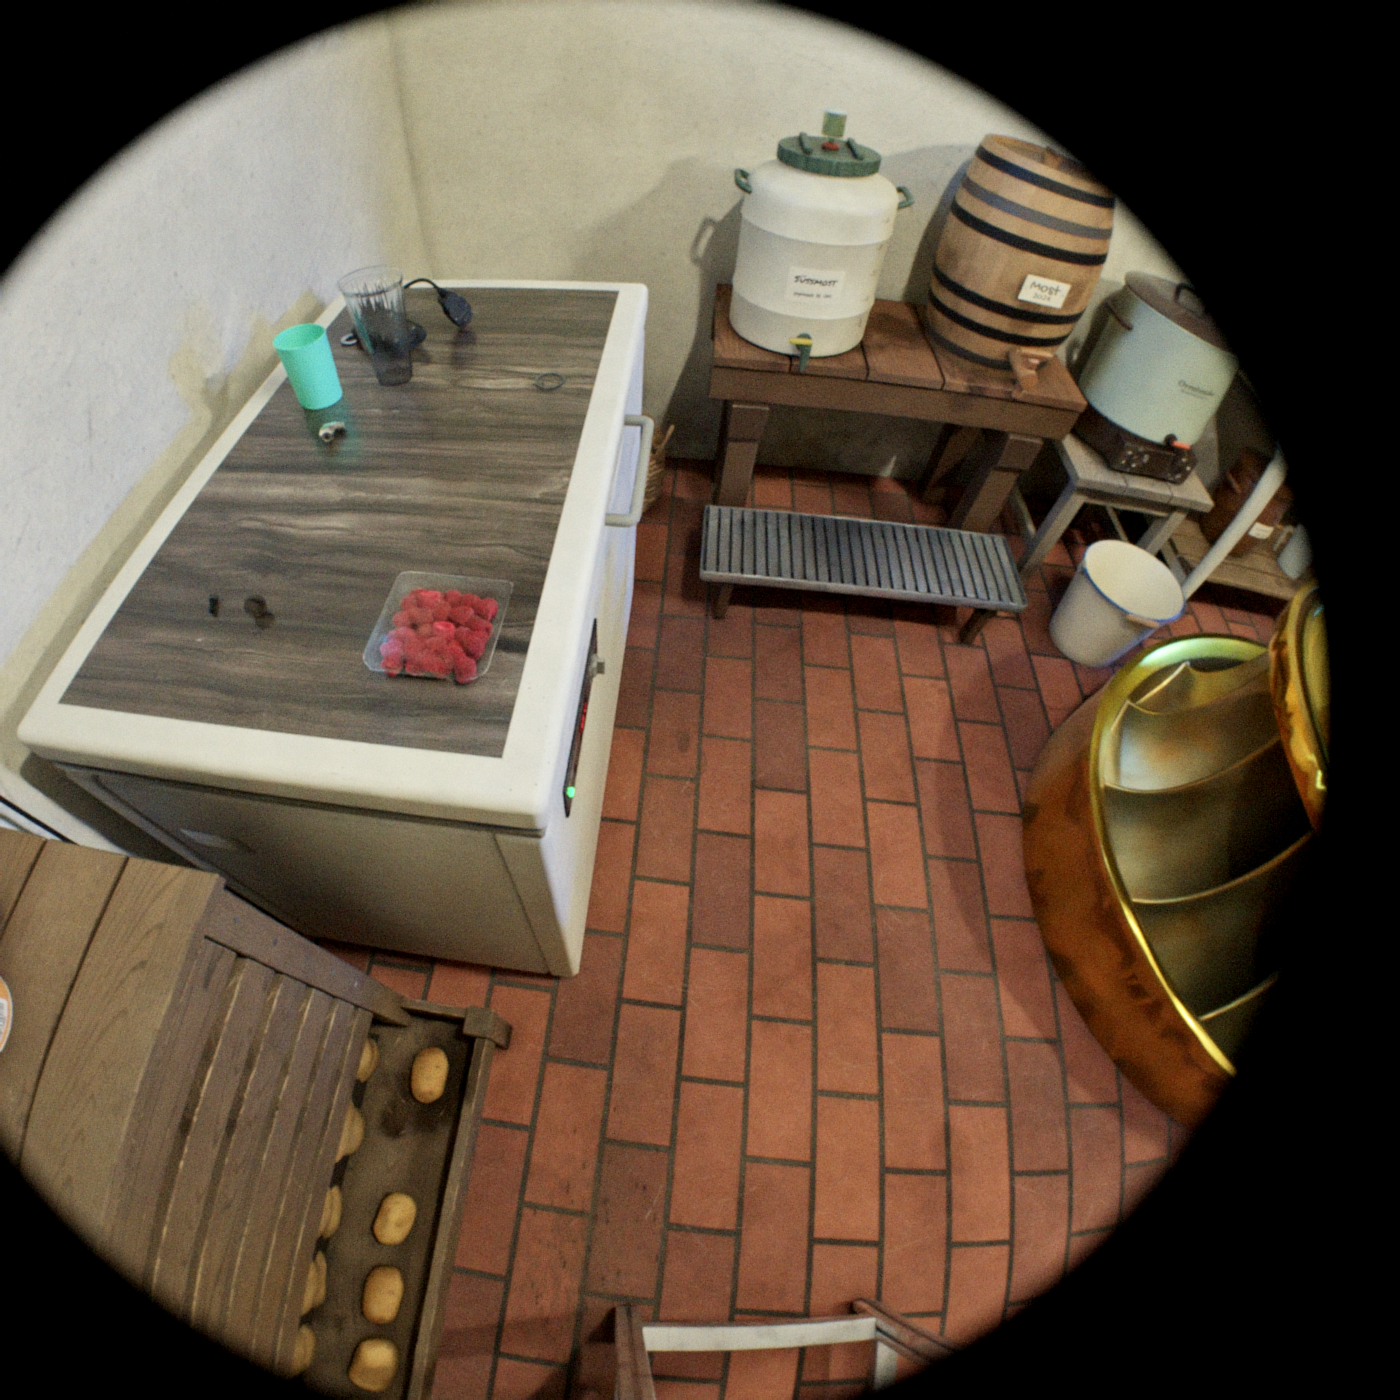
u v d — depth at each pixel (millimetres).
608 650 1129
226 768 586
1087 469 1464
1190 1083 970
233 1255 583
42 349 648
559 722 607
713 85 1277
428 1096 988
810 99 1267
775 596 1825
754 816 1460
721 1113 1137
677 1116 1137
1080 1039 1169
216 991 551
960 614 1779
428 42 1239
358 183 1277
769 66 1219
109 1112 416
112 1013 456
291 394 929
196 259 871
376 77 1228
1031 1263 950
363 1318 841
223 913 550
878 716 1599
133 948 485
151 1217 451
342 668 640
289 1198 695
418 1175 959
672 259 1644
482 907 864
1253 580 1581
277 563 725
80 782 688
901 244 1510
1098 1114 1087
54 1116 410
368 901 935
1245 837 1044
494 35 1223
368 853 729
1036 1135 1080
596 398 894
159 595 705
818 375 1431
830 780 1505
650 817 1463
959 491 2077
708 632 1757
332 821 653
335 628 669
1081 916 1170
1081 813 1201
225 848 814
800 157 1127
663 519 2011
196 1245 523
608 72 1281
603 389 907
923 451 2013
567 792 700
